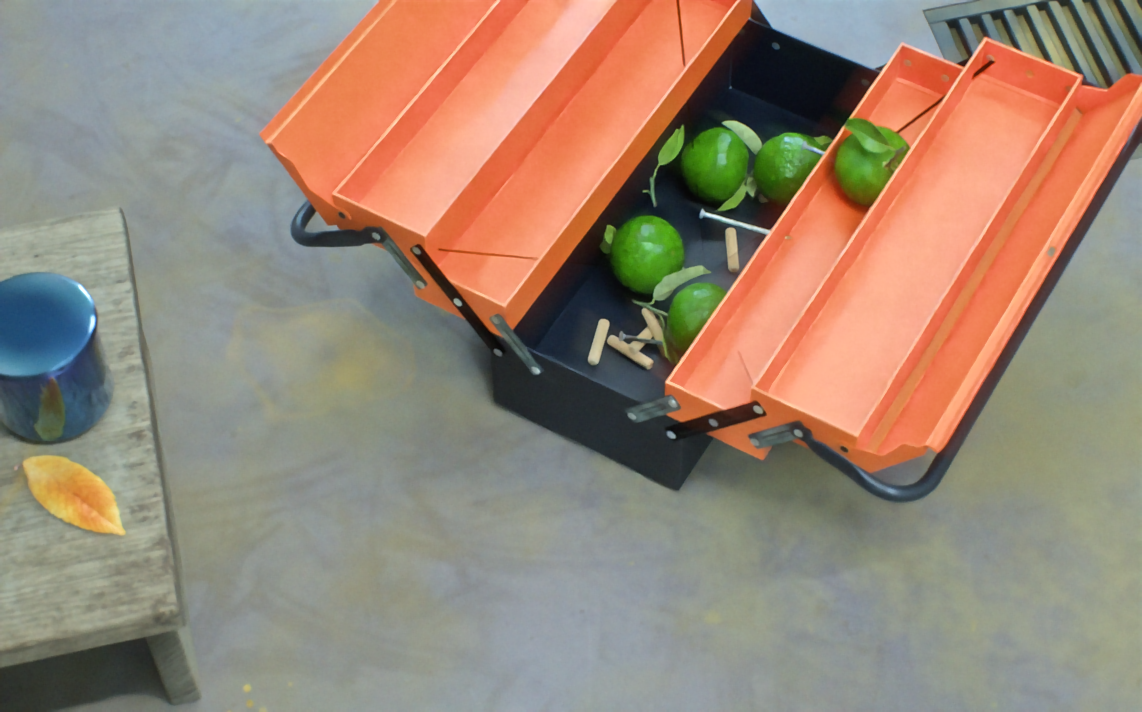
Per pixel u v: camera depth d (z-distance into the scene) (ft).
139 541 4.695
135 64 6.194
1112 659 5.037
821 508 5.291
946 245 5.210
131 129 6.054
